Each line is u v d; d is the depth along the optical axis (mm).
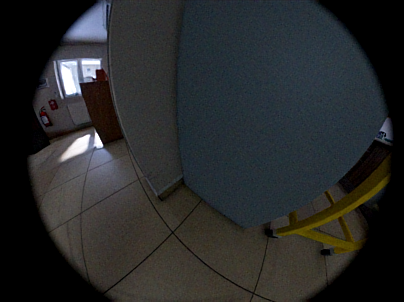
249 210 232
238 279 116
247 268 149
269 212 182
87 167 375
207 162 266
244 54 93
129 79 122
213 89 157
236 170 204
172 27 110
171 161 366
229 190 254
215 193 318
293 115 92
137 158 220
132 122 173
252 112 131
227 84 136
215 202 355
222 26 80
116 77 98
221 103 160
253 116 133
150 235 228
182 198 429
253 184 186
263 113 121
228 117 164
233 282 109
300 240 191
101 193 287
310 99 68
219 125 185
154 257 158
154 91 187
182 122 267
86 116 998
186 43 135
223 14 64
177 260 171
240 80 119
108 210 237
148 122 213
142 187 428
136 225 243
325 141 69
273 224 306
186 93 206
